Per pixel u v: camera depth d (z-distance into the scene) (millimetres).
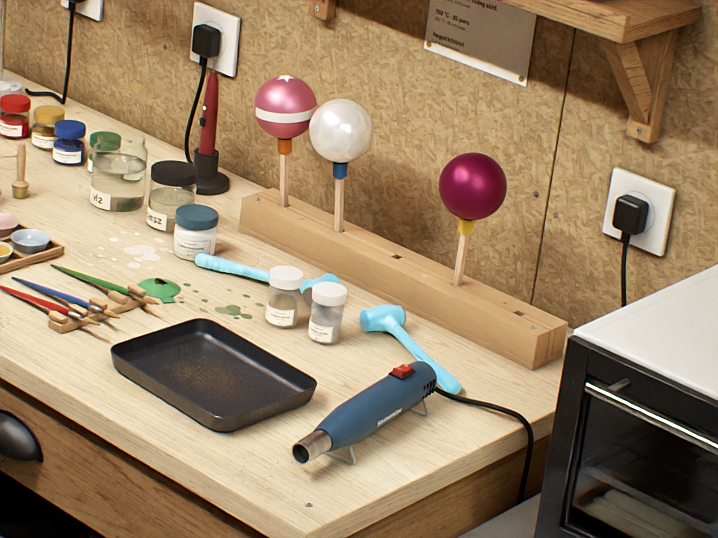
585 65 2393
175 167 2624
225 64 2788
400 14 2567
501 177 2380
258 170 2807
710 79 2282
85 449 2233
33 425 2288
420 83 2572
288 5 2695
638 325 2055
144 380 2233
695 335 2047
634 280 2418
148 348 2317
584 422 2041
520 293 2542
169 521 2164
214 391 2249
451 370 2360
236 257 2583
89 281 2457
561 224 2473
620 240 2383
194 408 2179
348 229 2585
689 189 2335
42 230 2598
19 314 2377
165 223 2618
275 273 2396
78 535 2652
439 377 2325
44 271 2489
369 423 2151
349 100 2512
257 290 2502
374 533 2141
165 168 2618
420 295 2471
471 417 2261
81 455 2241
